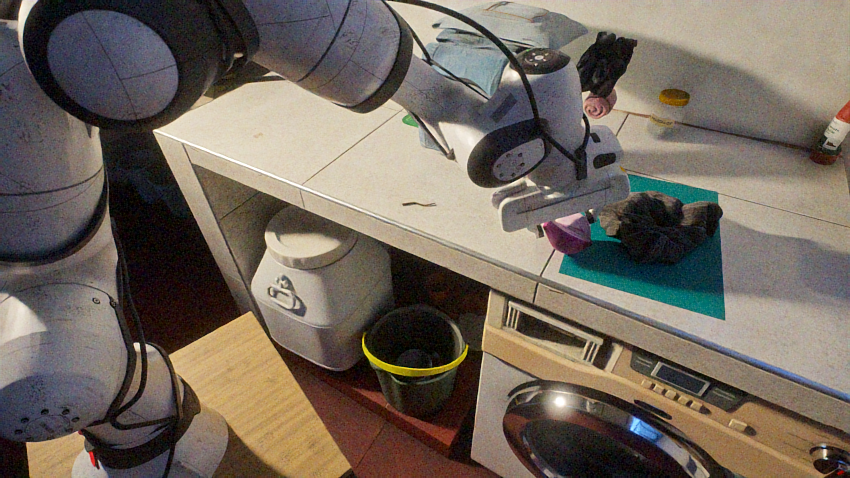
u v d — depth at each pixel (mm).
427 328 1463
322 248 1215
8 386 365
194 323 1820
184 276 2023
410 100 562
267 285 1275
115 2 255
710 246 742
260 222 1393
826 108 892
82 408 396
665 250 692
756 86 932
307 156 1002
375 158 985
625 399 790
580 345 834
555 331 859
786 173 890
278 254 1213
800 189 849
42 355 384
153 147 2500
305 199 930
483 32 417
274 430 710
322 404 1537
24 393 368
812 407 571
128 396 494
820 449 625
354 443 1434
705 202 731
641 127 1048
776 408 635
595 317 683
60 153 341
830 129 874
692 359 630
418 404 1323
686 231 712
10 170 323
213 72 317
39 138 325
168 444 584
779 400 592
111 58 261
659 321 633
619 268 711
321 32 352
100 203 398
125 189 2444
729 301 655
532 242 764
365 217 852
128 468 571
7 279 431
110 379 421
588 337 752
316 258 1200
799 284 674
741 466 733
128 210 2412
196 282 1993
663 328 626
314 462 671
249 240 1378
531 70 497
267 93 1265
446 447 1337
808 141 940
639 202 743
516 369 944
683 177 892
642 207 742
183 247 2172
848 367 569
